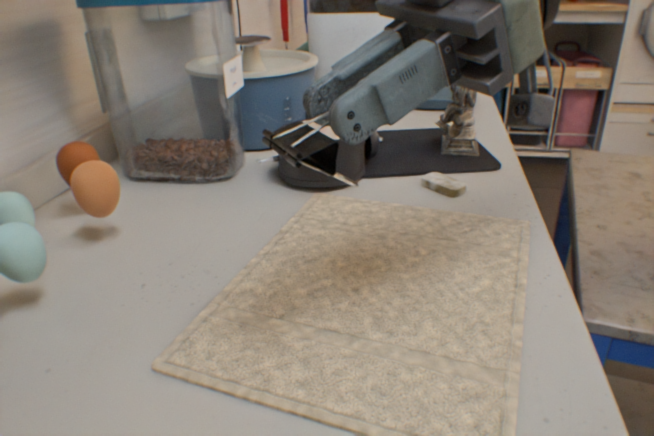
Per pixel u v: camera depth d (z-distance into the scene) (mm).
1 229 377
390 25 314
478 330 368
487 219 523
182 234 523
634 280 570
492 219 523
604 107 2759
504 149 720
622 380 1040
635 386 1023
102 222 554
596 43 2936
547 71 355
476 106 931
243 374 337
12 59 561
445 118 694
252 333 374
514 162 674
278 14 1555
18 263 377
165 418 310
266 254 475
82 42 677
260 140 733
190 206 584
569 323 377
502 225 510
